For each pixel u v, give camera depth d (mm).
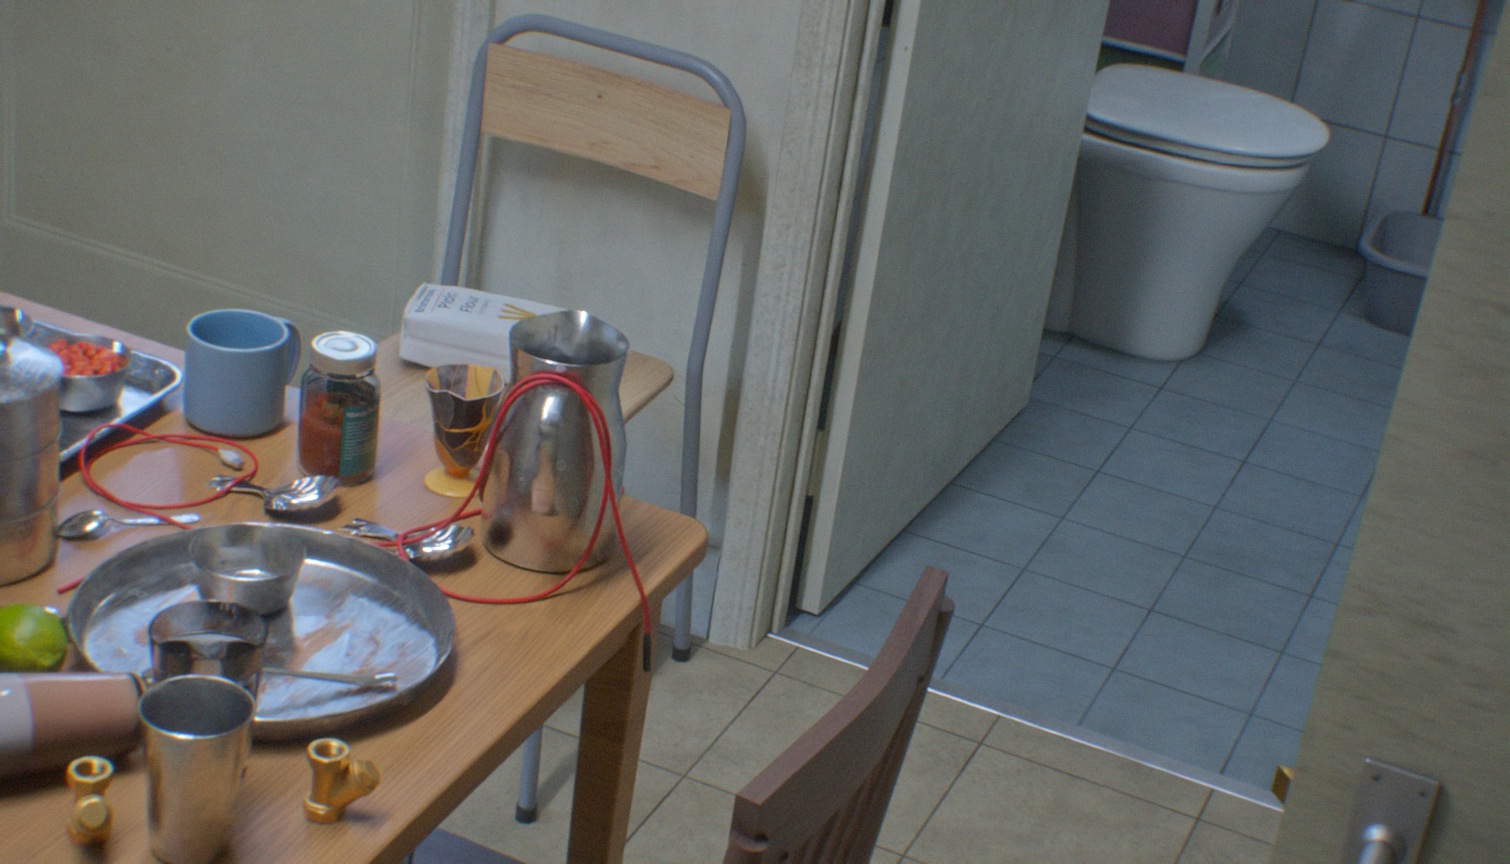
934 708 3448
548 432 2018
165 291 3845
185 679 1714
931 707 3450
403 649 1986
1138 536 3989
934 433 3884
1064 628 3694
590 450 2084
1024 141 3848
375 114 3590
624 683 2248
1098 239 4574
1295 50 5183
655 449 3471
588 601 2092
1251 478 4234
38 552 2005
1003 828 3215
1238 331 4804
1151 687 3578
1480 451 1334
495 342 3083
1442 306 1314
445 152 3415
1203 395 4514
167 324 3867
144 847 1723
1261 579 3916
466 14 3324
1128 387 4501
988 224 3807
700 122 3148
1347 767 1431
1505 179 1278
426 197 3598
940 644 1973
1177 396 4495
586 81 3204
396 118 3578
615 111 3204
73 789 1701
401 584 2058
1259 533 4056
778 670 3481
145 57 3711
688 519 2243
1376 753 1421
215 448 2226
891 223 3383
